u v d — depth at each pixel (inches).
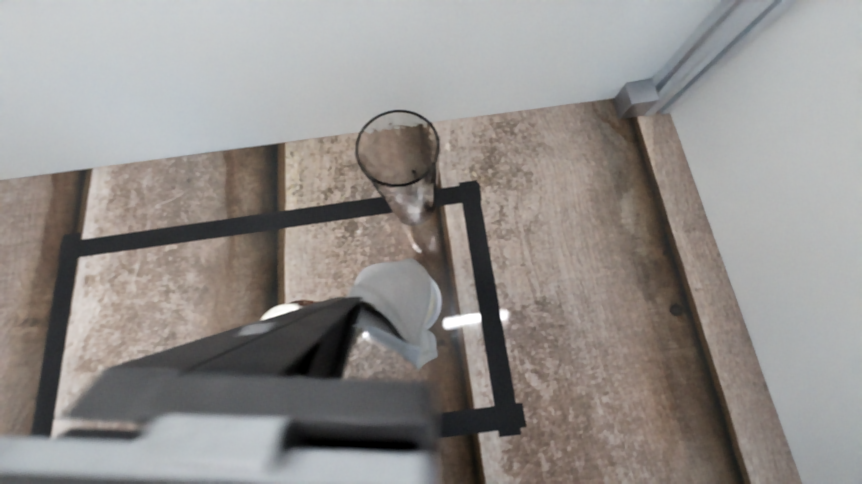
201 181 17.96
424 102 16.52
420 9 11.48
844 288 11.18
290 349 2.93
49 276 16.92
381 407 1.98
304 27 11.59
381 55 13.25
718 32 12.99
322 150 18.16
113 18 10.42
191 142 17.27
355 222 17.04
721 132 14.99
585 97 17.87
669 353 14.91
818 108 11.24
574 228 16.53
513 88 16.34
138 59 11.99
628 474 13.79
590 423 14.32
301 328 3.69
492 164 17.57
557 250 16.28
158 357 2.72
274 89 14.32
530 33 13.13
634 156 17.38
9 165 17.19
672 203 16.66
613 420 14.32
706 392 14.46
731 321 15.15
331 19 11.42
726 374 14.61
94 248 17.20
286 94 14.71
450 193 17.24
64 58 11.56
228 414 1.98
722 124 14.89
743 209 14.43
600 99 18.24
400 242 16.68
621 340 15.12
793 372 13.22
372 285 7.51
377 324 8.58
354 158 17.96
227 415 1.98
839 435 11.90
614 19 12.99
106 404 2.25
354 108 16.27
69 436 2.80
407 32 12.34
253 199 17.58
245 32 11.48
